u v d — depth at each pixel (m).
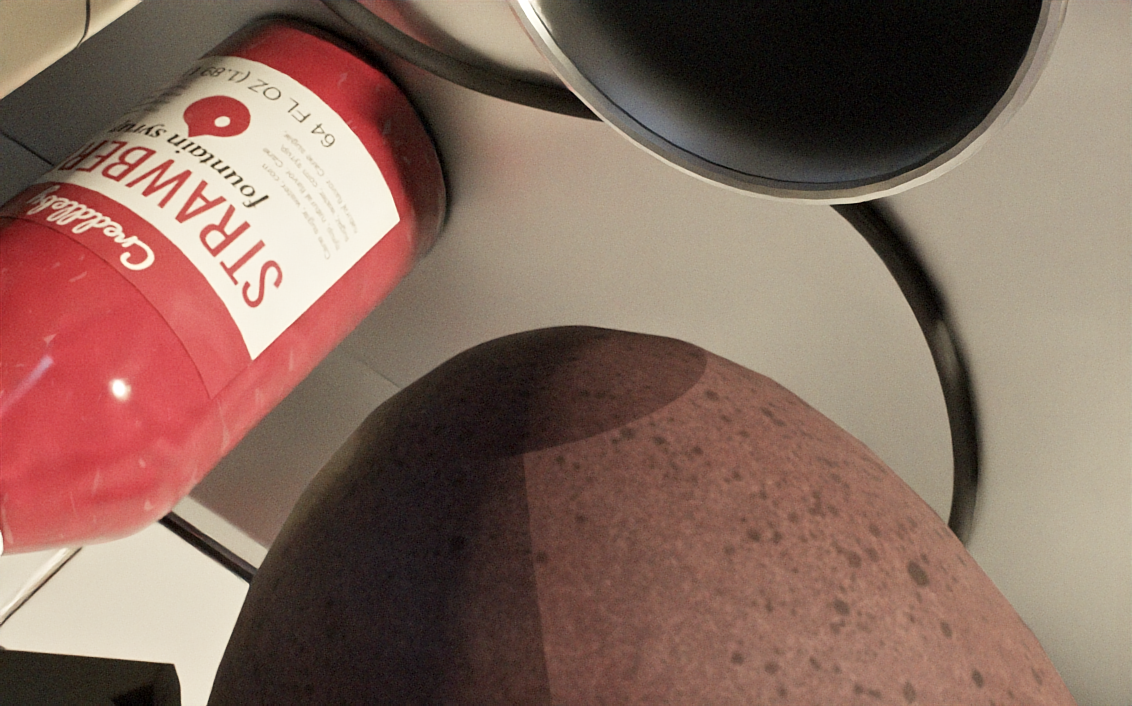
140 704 0.094
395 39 0.540
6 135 0.707
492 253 0.592
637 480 0.082
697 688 0.077
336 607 0.083
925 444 0.539
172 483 0.500
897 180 0.263
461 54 0.543
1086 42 0.428
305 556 0.087
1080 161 0.449
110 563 0.632
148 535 0.642
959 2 0.302
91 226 0.491
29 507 0.477
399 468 0.086
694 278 0.548
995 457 0.526
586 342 0.091
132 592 0.626
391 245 0.560
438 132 0.570
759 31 0.304
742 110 0.291
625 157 0.532
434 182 0.572
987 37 0.283
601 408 0.085
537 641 0.078
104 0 0.402
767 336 0.546
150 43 0.622
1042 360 0.494
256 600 0.091
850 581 0.082
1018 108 0.245
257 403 0.525
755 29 0.304
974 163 0.466
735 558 0.080
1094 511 0.519
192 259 0.498
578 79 0.286
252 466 0.630
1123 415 0.491
